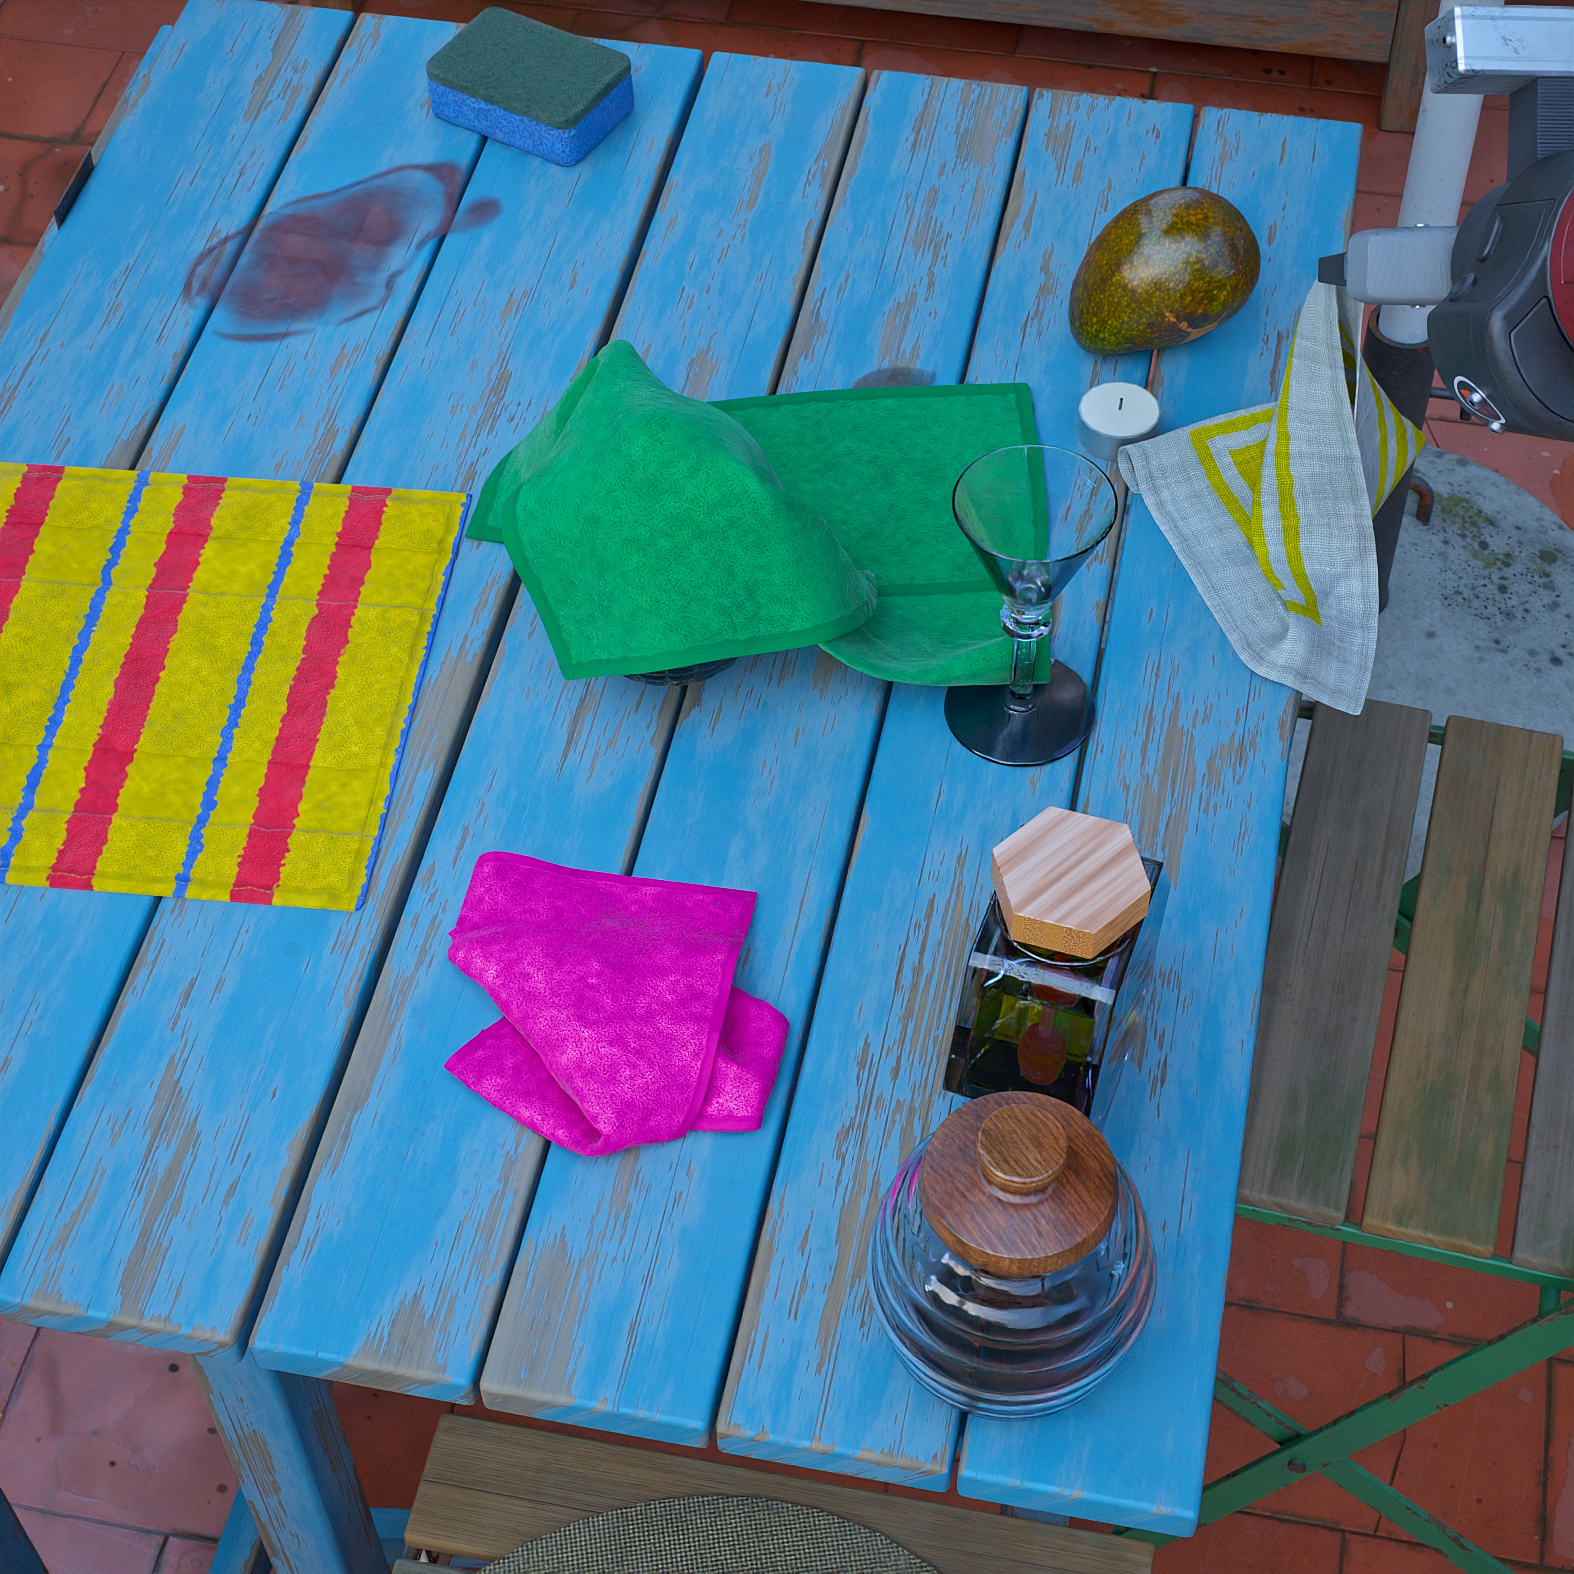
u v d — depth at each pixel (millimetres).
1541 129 972
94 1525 1760
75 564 1279
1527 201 937
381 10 2760
